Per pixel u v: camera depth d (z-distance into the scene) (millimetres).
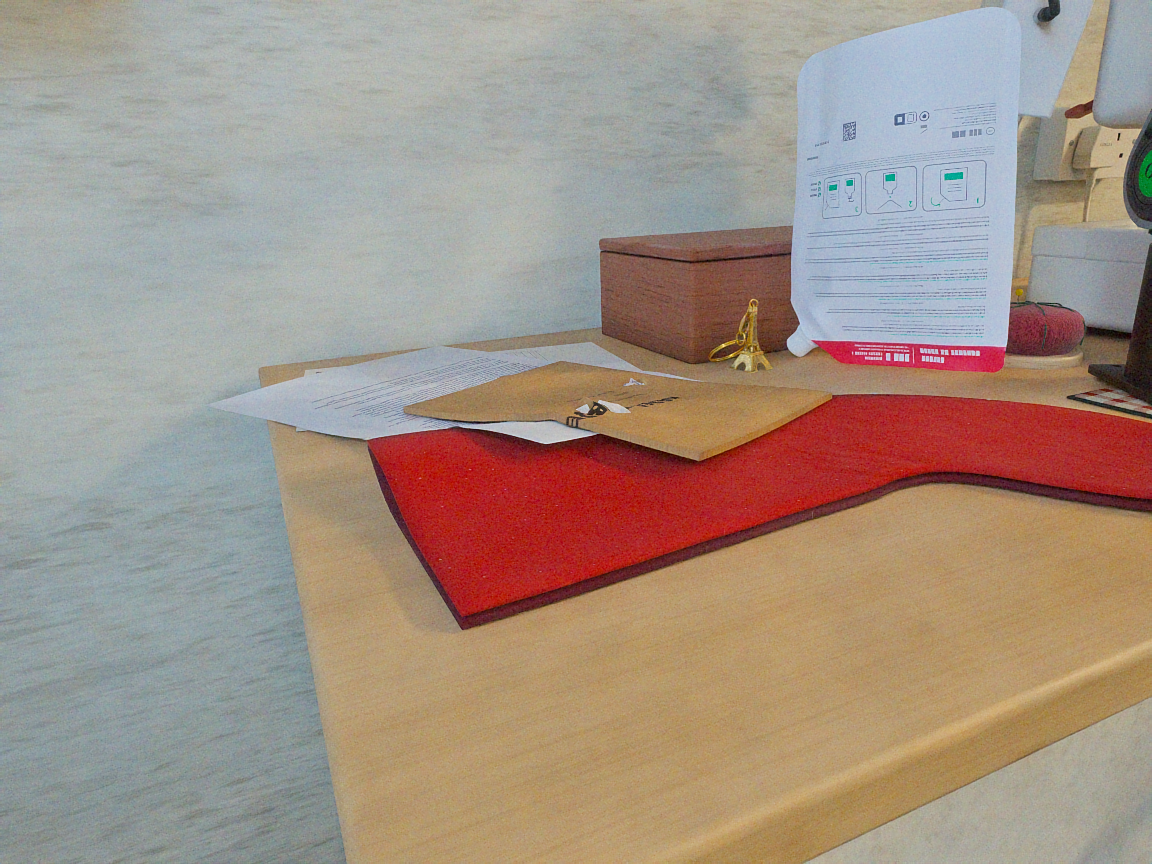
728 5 707
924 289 487
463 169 647
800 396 426
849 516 299
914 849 211
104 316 567
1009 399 445
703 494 310
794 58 751
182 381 601
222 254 588
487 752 181
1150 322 427
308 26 570
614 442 370
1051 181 952
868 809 175
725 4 705
